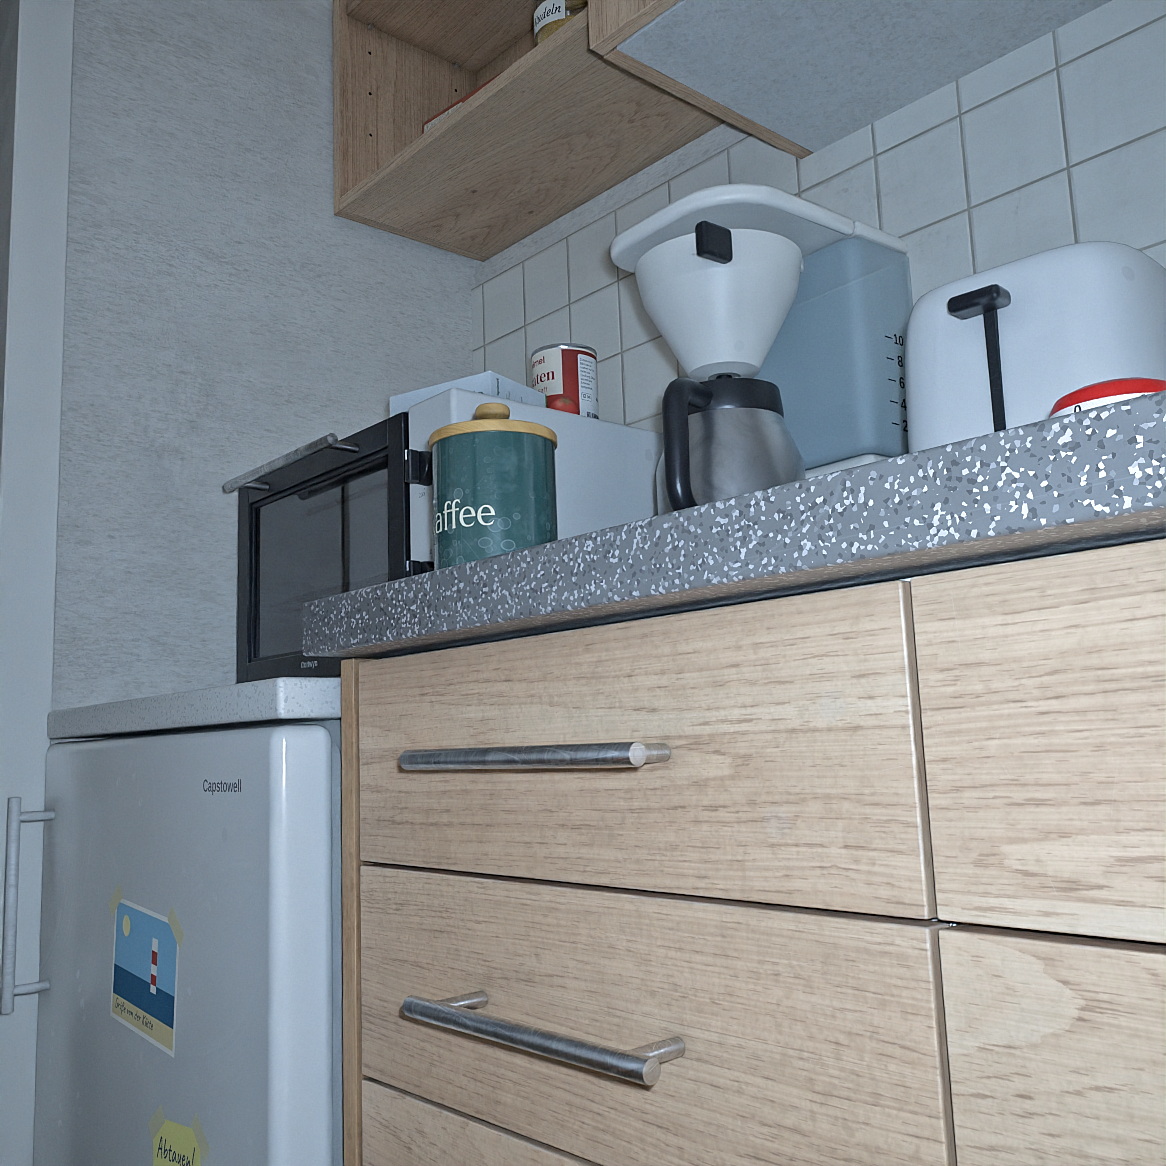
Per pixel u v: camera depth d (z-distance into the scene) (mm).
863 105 1157
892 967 457
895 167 1166
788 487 466
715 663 541
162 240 1414
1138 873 388
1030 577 425
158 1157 895
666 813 559
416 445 1048
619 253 970
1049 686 416
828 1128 475
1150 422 357
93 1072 1019
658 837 562
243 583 1306
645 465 1164
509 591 605
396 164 1439
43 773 1223
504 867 654
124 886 993
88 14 1389
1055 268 684
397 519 1060
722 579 490
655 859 562
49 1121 1100
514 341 1646
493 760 597
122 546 1329
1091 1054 395
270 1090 765
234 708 852
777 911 504
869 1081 462
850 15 1011
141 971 948
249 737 827
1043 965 411
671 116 1345
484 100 1297
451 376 1691
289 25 1583
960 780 440
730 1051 518
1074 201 1018
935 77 1112
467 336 1722
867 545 435
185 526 1383
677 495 840
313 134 1585
